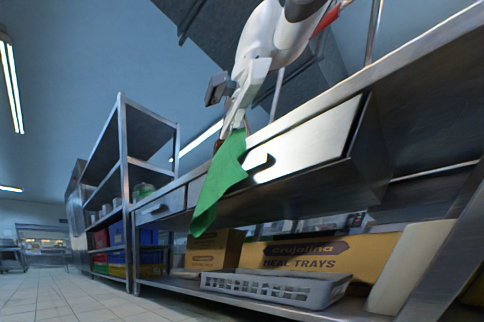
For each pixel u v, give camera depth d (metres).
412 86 0.292
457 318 0.377
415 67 0.262
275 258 0.751
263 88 1.570
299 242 0.673
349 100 0.312
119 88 1.819
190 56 1.542
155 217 0.866
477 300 0.432
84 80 1.730
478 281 0.439
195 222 0.629
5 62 1.499
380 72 0.276
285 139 0.395
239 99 0.448
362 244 0.546
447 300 0.272
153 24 1.325
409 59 0.254
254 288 0.598
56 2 1.200
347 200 0.601
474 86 0.295
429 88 0.297
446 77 0.279
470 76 0.278
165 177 1.232
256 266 0.822
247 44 0.424
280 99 1.685
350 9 1.266
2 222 5.090
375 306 0.419
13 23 1.302
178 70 1.656
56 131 2.413
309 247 0.652
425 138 0.428
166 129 1.123
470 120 0.372
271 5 0.392
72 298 1.247
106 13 1.259
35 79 1.710
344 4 0.418
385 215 0.861
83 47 1.459
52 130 2.393
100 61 1.566
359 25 1.356
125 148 0.991
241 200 0.575
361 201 0.616
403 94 0.307
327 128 0.340
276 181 0.438
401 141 0.438
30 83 1.748
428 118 0.364
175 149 1.164
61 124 2.289
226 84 0.457
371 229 1.710
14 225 5.260
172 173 1.208
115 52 1.500
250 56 0.422
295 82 1.521
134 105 0.949
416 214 0.853
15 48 1.456
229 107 0.540
